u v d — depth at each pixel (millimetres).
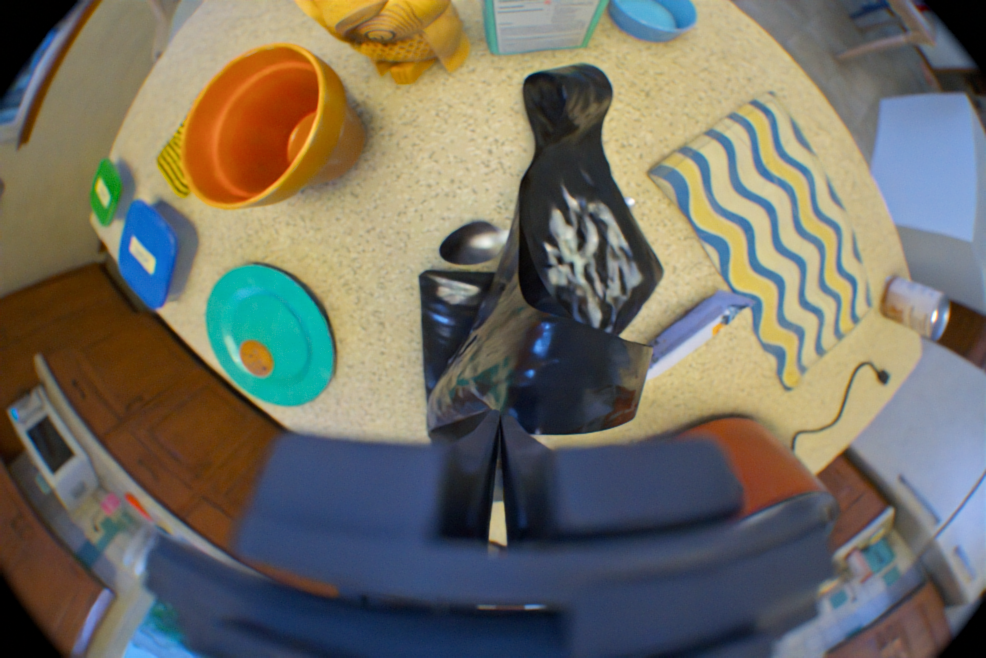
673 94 238
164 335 1244
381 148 274
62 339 723
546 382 128
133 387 933
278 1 178
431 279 303
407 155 277
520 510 53
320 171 200
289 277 328
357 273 325
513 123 263
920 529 408
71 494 485
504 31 184
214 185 188
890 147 702
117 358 926
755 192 267
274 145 245
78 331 838
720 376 357
